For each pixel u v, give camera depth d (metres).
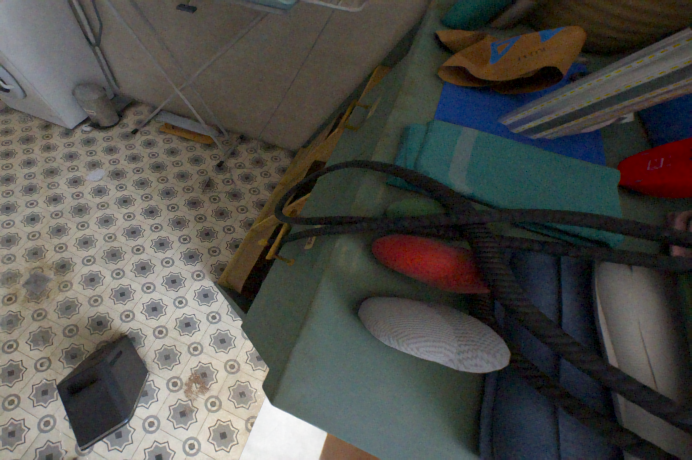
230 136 1.419
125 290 0.995
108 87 1.438
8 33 0.864
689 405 0.112
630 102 0.217
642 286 0.140
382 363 0.171
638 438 0.102
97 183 1.236
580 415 0.114
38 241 1.081
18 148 1.326
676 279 0.133
